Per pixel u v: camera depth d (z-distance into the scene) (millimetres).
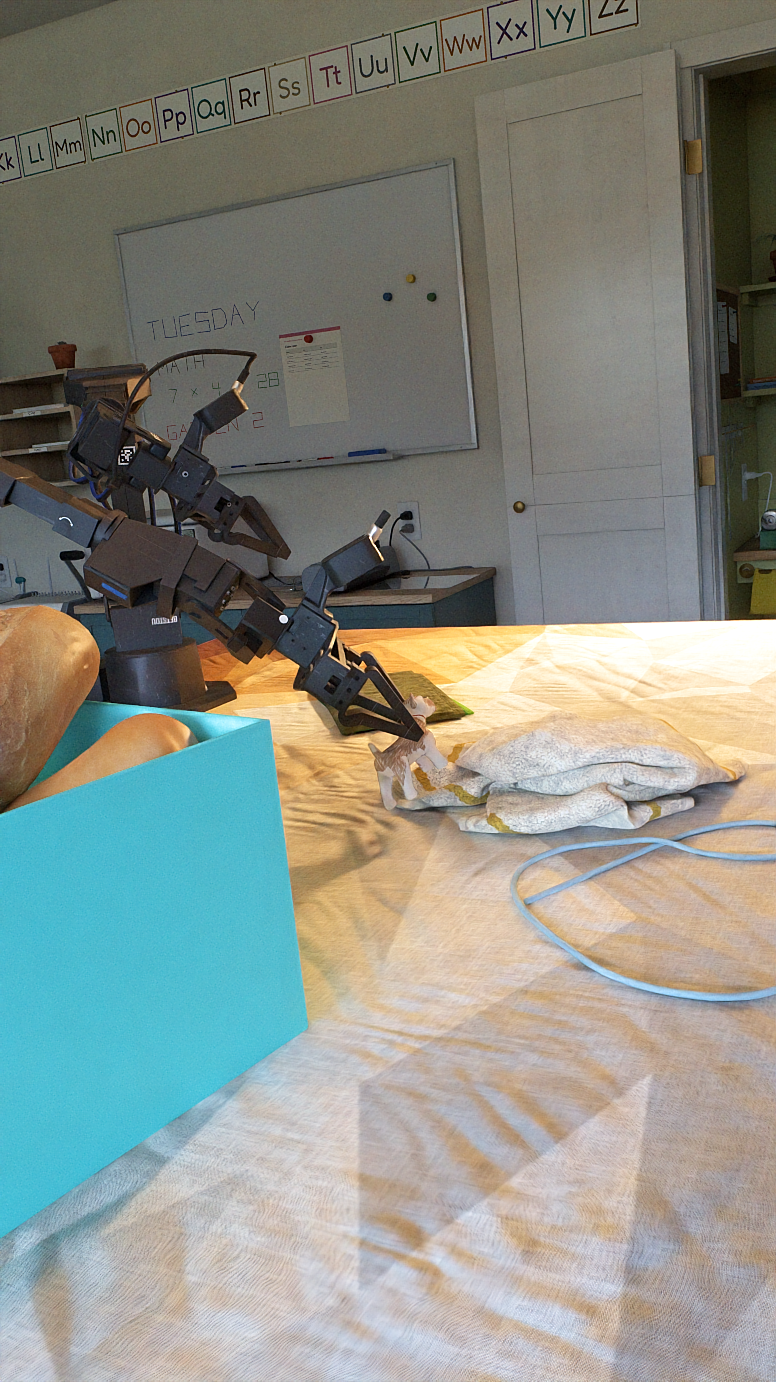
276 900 648
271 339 3605
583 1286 454
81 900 543
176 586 959
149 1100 583
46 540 4205
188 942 597
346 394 3542
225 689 1593
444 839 959
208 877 606
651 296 3011
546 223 3082
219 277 3629
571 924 776
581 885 838
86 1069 551
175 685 1523
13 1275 494
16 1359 447
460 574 3367
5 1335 460
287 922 656
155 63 3554
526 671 1553
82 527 963
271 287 3561
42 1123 533
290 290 3537
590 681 1458
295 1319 453
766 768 1053
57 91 3726
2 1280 492
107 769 616
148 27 3534
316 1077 623
